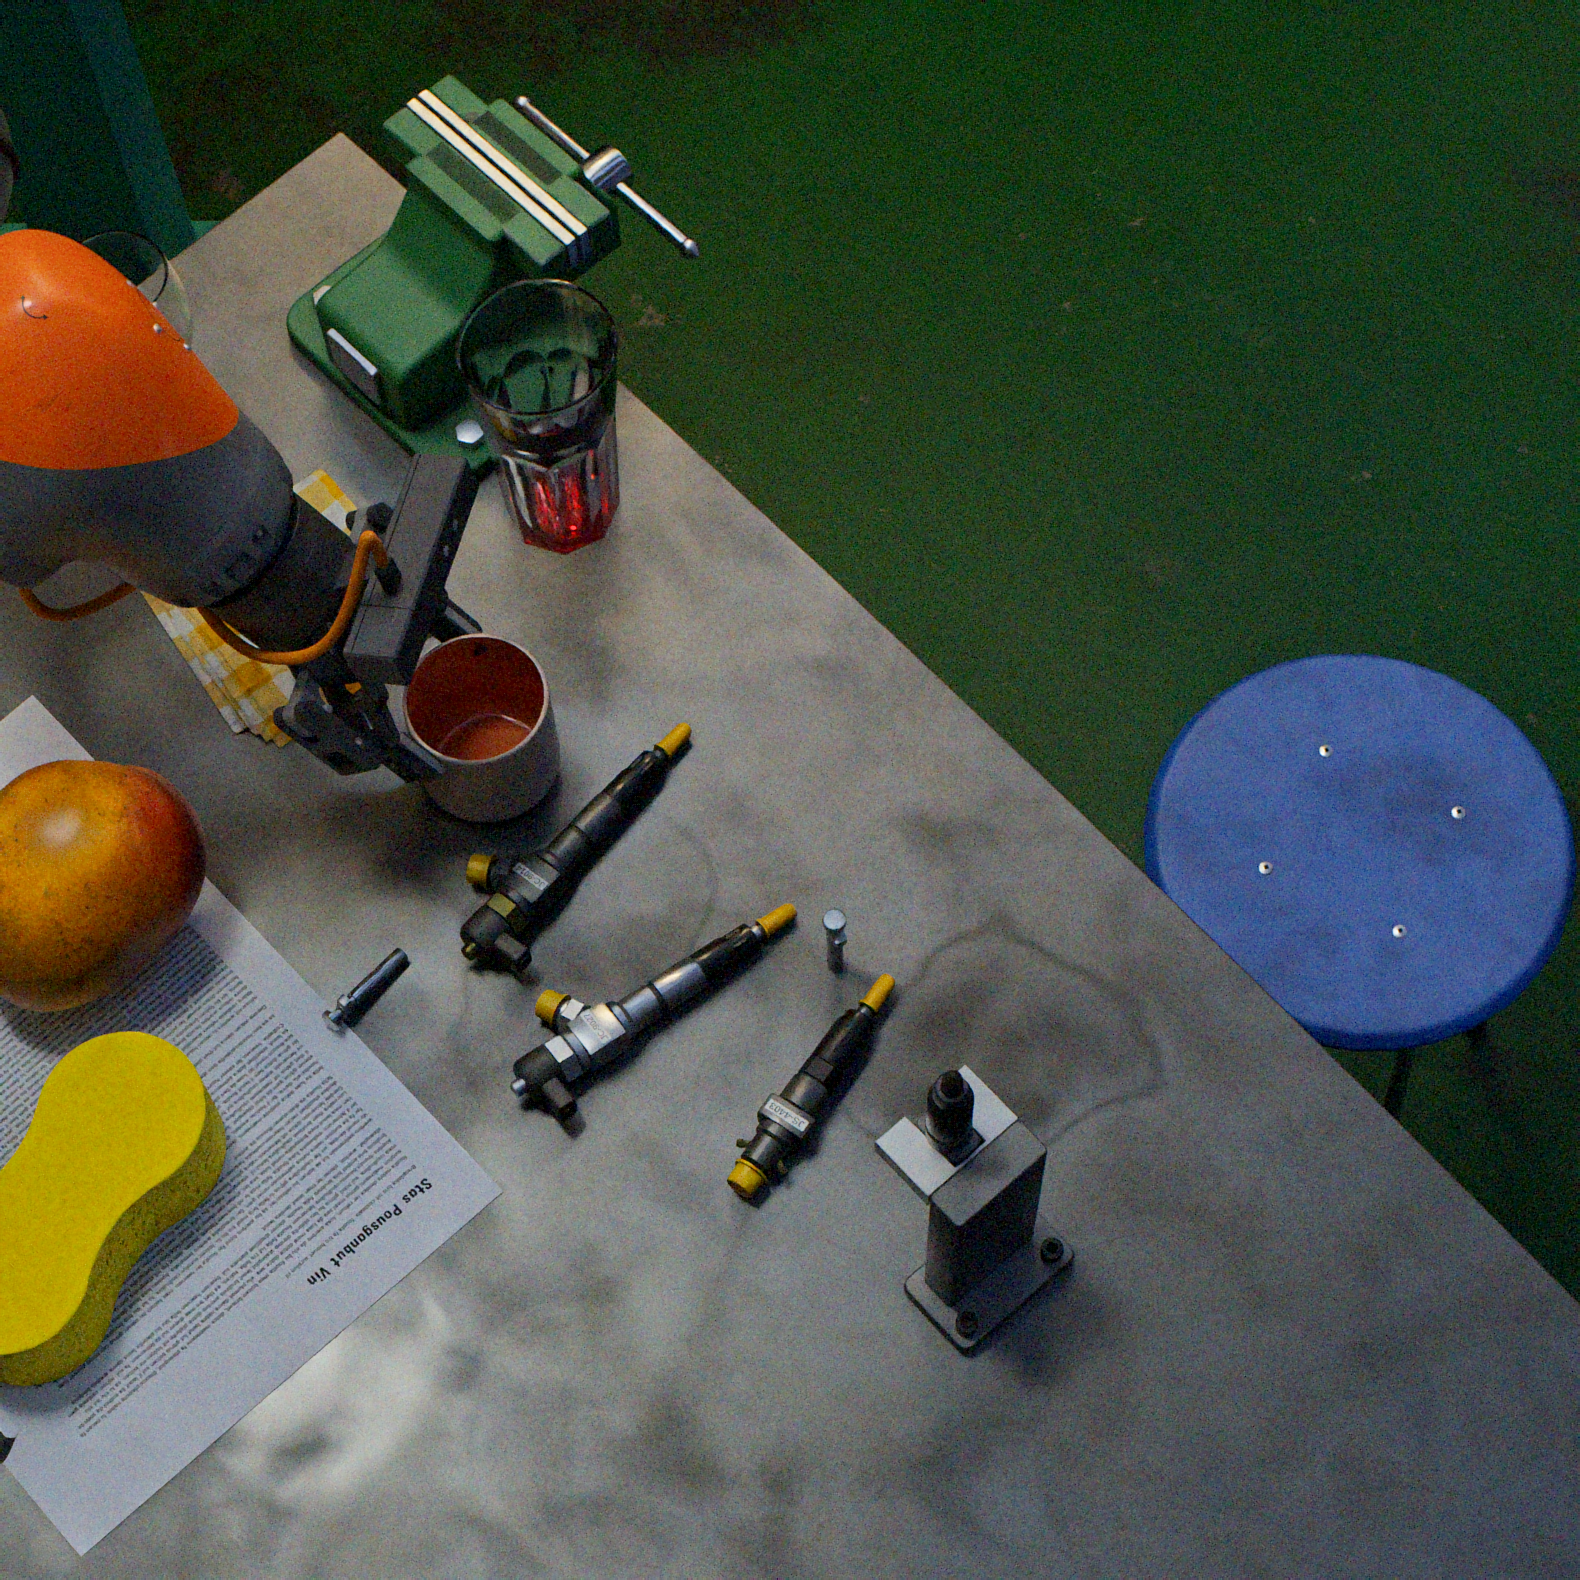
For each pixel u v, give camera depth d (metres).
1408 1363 1.579
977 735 1.723
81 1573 1.664
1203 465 2.679
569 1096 1.673
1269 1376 1.590
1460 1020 2.032
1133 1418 1.595
